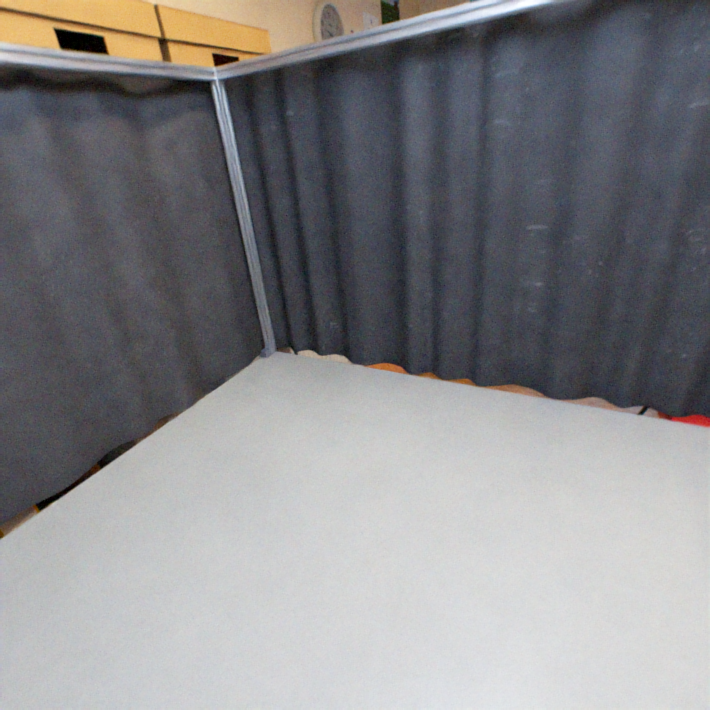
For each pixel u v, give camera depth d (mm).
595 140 580
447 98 646
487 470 626
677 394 673
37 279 620
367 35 636
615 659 395
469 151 670
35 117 579
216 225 870
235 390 912
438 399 804
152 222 756
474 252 739
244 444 741
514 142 631
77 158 637
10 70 552
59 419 665
